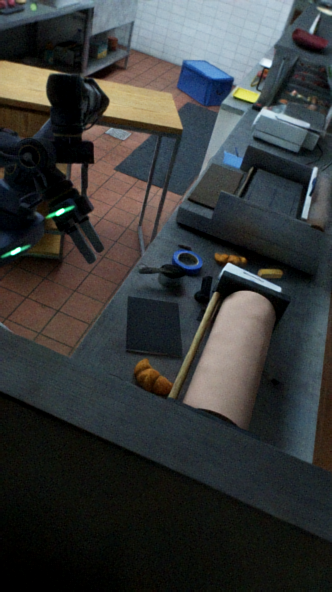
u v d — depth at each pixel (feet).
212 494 2.467
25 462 2.976
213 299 4.668
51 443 2.717
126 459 2.546
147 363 4.253
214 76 18.255
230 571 2.927
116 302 4.944
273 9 19.294
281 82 13.353
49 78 3.216
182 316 5.017
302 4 22.666
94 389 2.639
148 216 11.801
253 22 19.801
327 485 2.528
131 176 13.101
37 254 9.555
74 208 2.991
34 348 2.754
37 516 3.436
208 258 5.908
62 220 2.979
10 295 8.747
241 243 6.150
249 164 7.268
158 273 5.460
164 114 8.343
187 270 5.540
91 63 17.285
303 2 22.606
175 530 2.846
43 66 14.950
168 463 2.411
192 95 18.979
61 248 9.514
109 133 14.781
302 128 9.094
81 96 3.258
